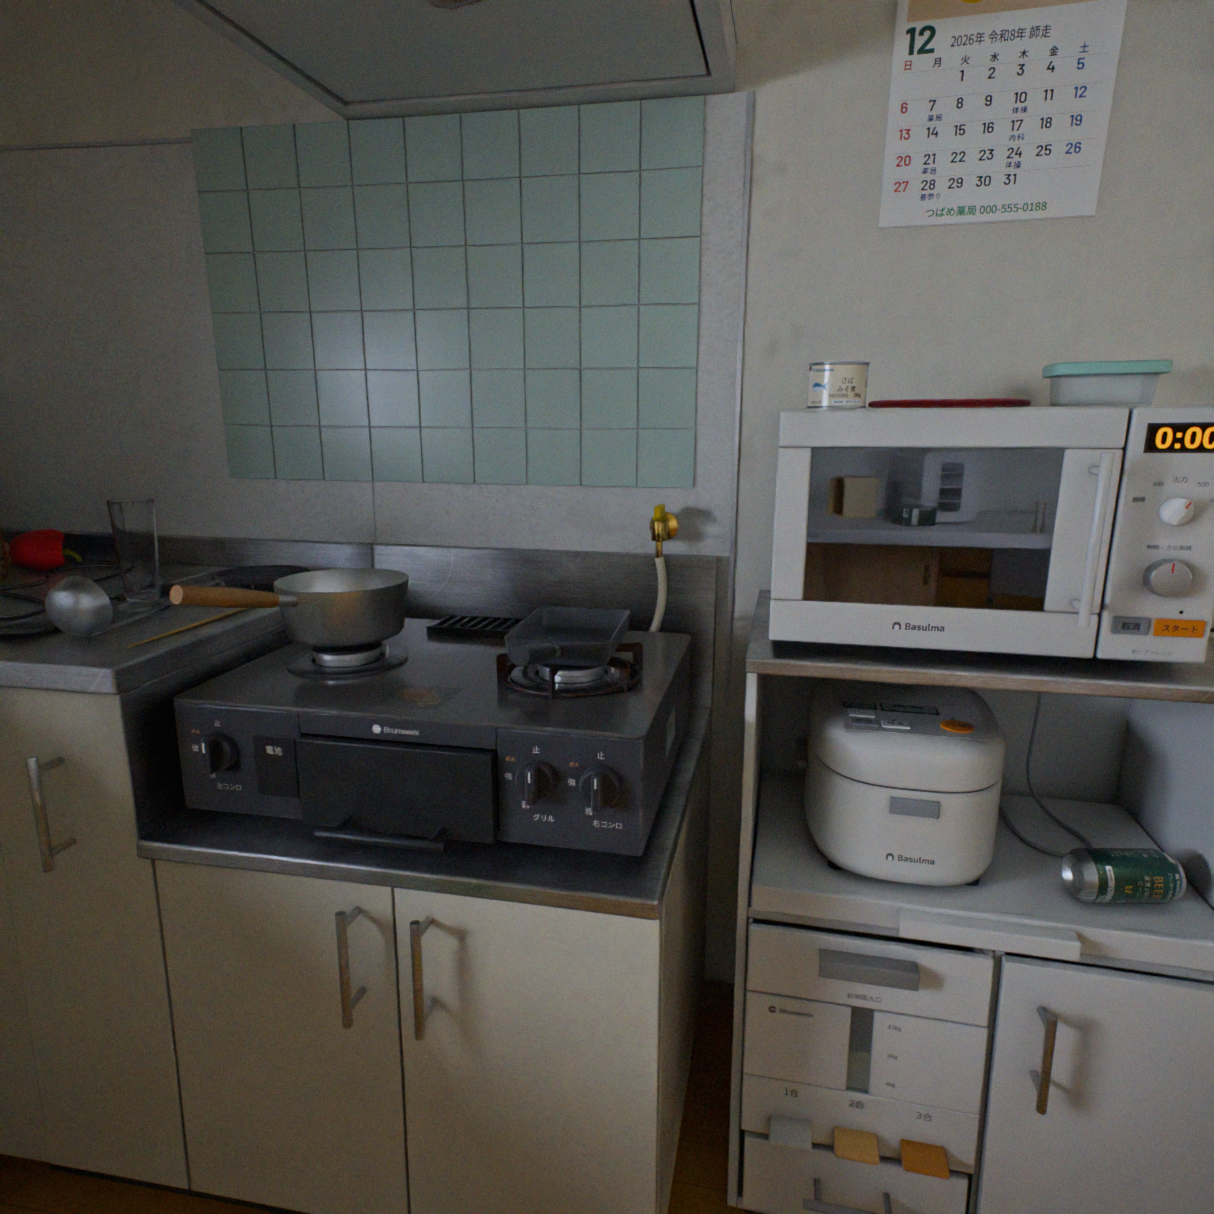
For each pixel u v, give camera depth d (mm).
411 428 1513
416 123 1393
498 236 1405
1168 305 1235
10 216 1591
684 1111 1412
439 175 1404
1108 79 1189
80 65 1501
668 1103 1091
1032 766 1398
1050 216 1238
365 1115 1082
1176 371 1251
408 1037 1040
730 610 1466
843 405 1066
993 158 1237
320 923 1030
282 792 1033
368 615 1109
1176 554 929
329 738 1001
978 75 1219
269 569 1514
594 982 966
